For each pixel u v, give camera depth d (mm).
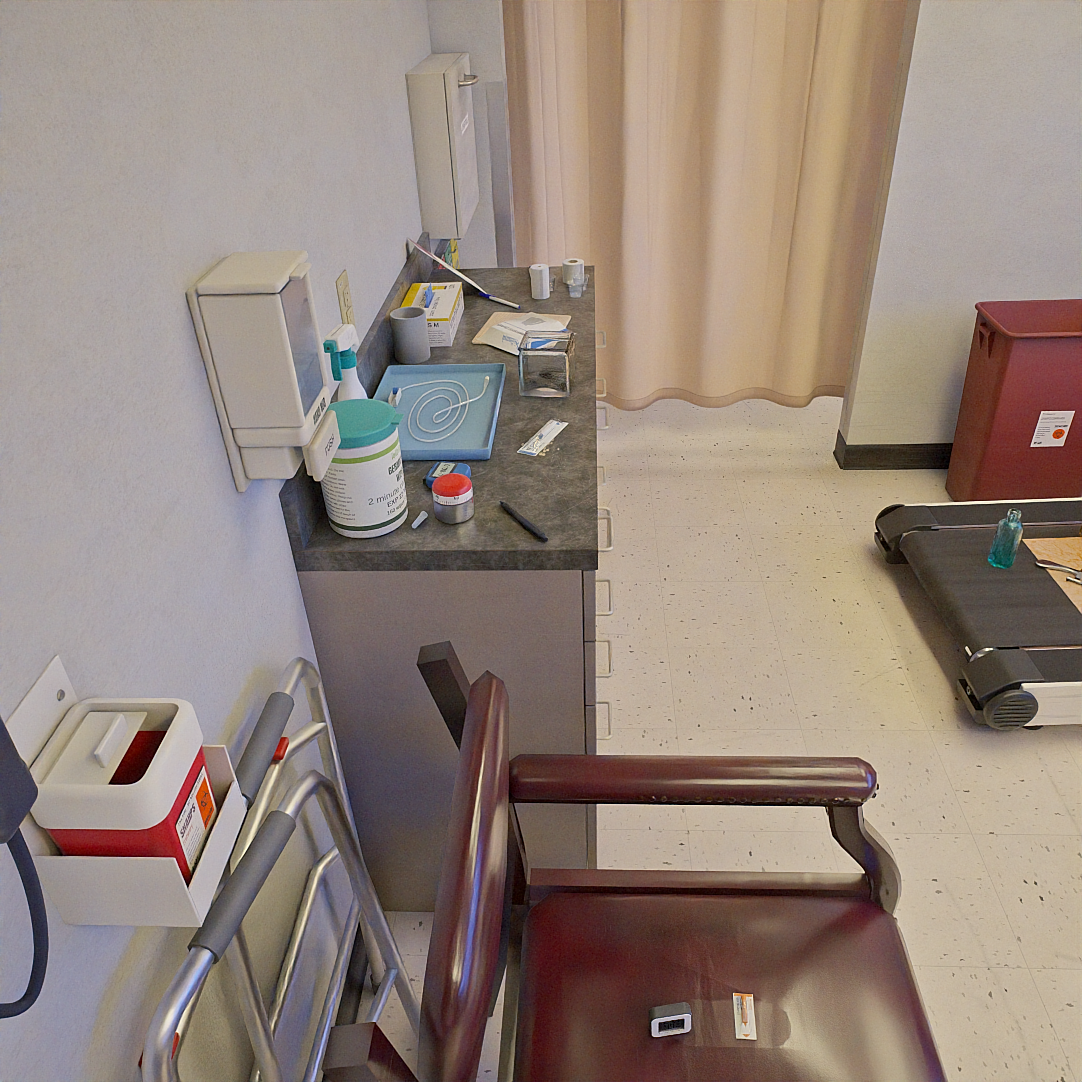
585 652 1451
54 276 769
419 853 1752
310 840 1446
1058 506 2696
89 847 733
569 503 1446
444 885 901
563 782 1297
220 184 1113
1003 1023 1627
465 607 1409
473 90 2641
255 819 1160
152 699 776
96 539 830
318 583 1397
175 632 986
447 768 1615
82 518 808
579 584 1374
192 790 773
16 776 577
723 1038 1190
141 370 915
